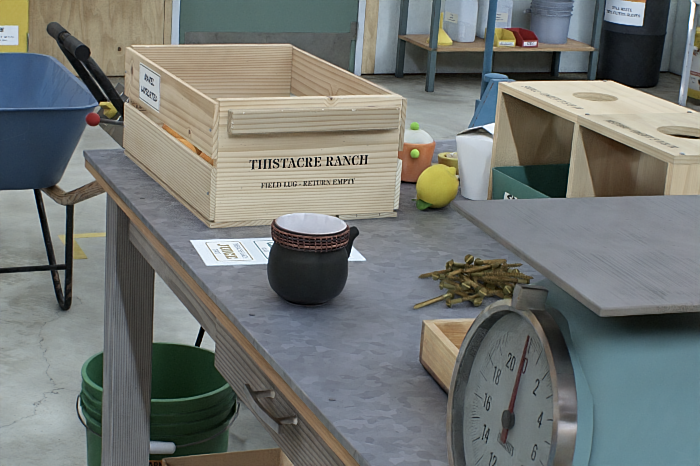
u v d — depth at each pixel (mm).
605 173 2005
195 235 1992
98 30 7334
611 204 1284
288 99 2020
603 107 2030
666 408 1114
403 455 1362
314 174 2072
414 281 1864
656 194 2050
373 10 7893
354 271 1887
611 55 8182
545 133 2213
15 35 6722
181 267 1902
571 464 1092
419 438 1401
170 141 2164
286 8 7695
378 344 1638
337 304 1758
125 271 2395
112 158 2372
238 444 3340
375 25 7924
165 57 2371
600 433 1102
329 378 1531
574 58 8485
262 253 1928
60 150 3910
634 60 8134
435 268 1923
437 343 1529
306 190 2074
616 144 1998
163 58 2370
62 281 4347
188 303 2070
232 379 1829
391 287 1835
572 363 1109
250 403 1665
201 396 2680
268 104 2009
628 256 1134
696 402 1122
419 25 8029
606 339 1107
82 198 3818
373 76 7982
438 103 7375
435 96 7549
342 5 7815
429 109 7212
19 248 4625
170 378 2943
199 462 2513
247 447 3328
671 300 1036
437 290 1836
